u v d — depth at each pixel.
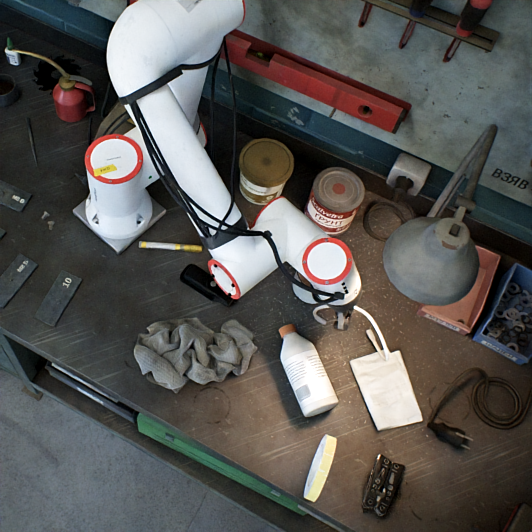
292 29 1.393
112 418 2.228
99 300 1.596
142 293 1.603
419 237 1.137
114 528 2.232
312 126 1.651
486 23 1.166
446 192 1.486
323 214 1.595
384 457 1.426
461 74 1.273
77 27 1.813
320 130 1.648
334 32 1.345
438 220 1.167
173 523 2.239
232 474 2.080
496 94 1.269
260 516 2.104
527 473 1.435
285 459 1.447
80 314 1.582
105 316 1.580
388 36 1.288
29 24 1.891
